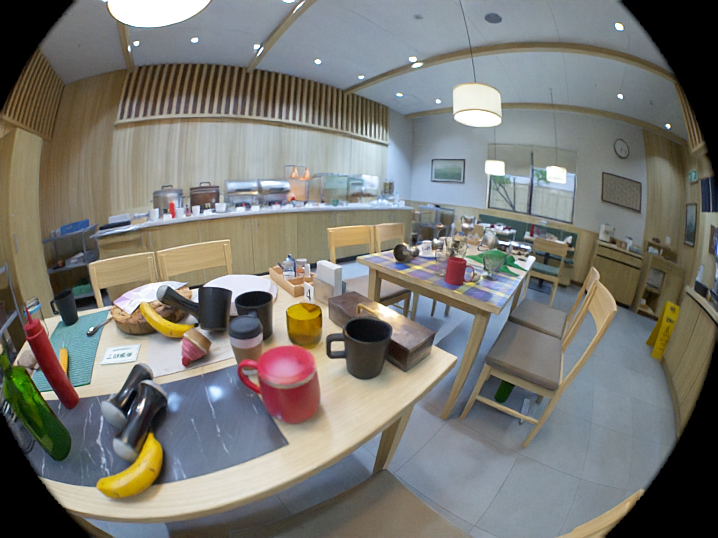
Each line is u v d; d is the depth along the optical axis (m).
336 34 1.778
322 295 0.693
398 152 4.682
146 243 1.760
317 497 0.572
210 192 2.242
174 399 0.283
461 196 4.287
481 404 1.008
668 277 0.868
